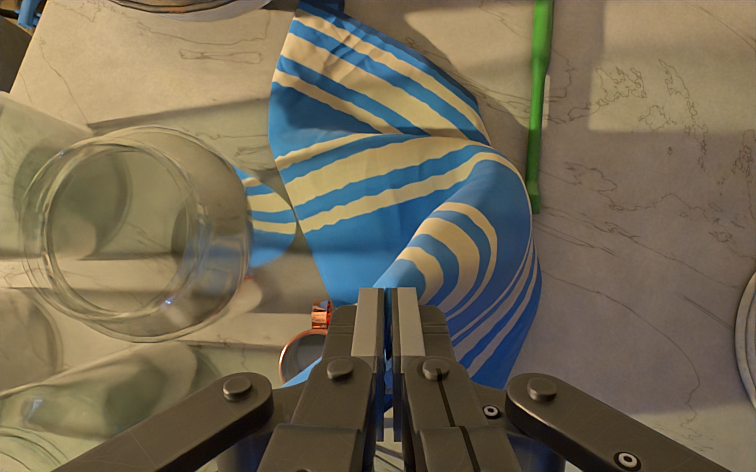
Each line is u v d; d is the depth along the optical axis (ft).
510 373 1.102
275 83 1.121
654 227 1.104
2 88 2.627
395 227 0.944
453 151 0.915
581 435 0.236
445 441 0.213
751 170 1.101
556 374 1.097
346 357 0.309
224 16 1.002
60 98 1.186
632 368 1.090
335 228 0.984
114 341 1.147
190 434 0.242
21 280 1.166
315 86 1.135
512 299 0.883
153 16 1.186
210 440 0.242
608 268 1.104
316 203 0.995
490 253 0.589
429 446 0.210
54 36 1.195
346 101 1.148
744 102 1.110
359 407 0.261
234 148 1.159
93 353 1.148
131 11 1.190
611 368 1.092
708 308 1.089
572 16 1.139
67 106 1.184
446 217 0.622
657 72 1.123
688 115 1.114
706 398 1.079
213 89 1.169
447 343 0.354
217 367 1.133
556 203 1.117
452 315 0.620
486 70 1.141
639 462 0.217
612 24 1.134
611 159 1.117
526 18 1.144
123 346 1.145
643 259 1.102
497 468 0.197
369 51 1.138
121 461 0.225
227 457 0.268
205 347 1.136
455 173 0.915
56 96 1.187
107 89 1.181
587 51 1.133
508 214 0.693
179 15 0.961
